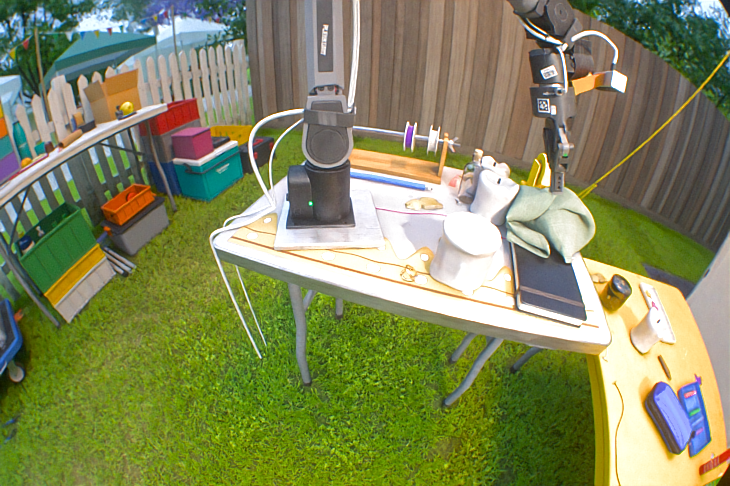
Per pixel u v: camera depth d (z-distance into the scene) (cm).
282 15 202.6
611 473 14.2
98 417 55.8
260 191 177.6
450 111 213.0
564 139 26.9
